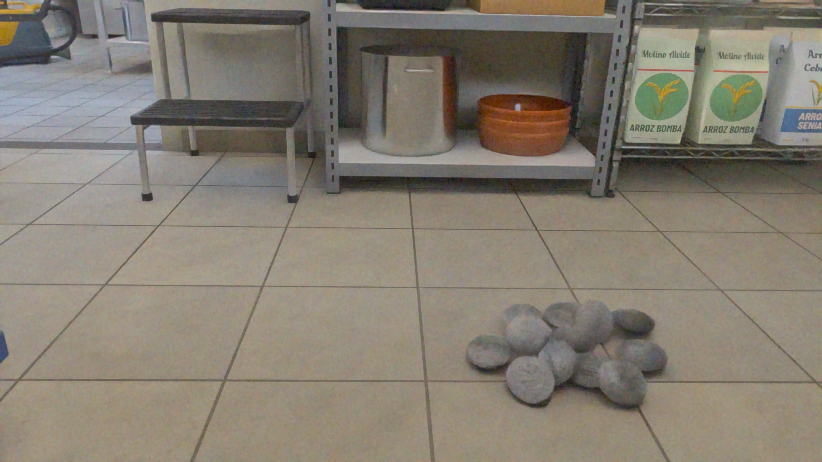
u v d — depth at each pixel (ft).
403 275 4.555
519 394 3.204
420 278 4.517
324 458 2.829
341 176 6.703
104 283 4.333
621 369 3.219
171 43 7.011
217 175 6.635
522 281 4.510
